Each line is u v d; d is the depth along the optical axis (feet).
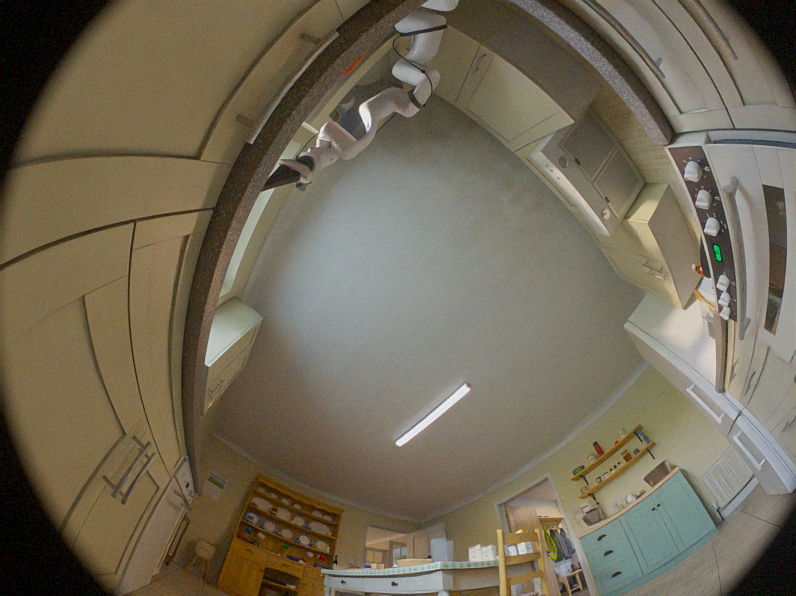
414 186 5.428
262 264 5.920
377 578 2.565
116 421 0.520
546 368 7.412
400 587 2.141
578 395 8.028
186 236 0.792
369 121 2.040
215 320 4.443
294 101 0.735
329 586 2.930
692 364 2.667
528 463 9.623
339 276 6.184
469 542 8.417
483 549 3.657
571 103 2.147
